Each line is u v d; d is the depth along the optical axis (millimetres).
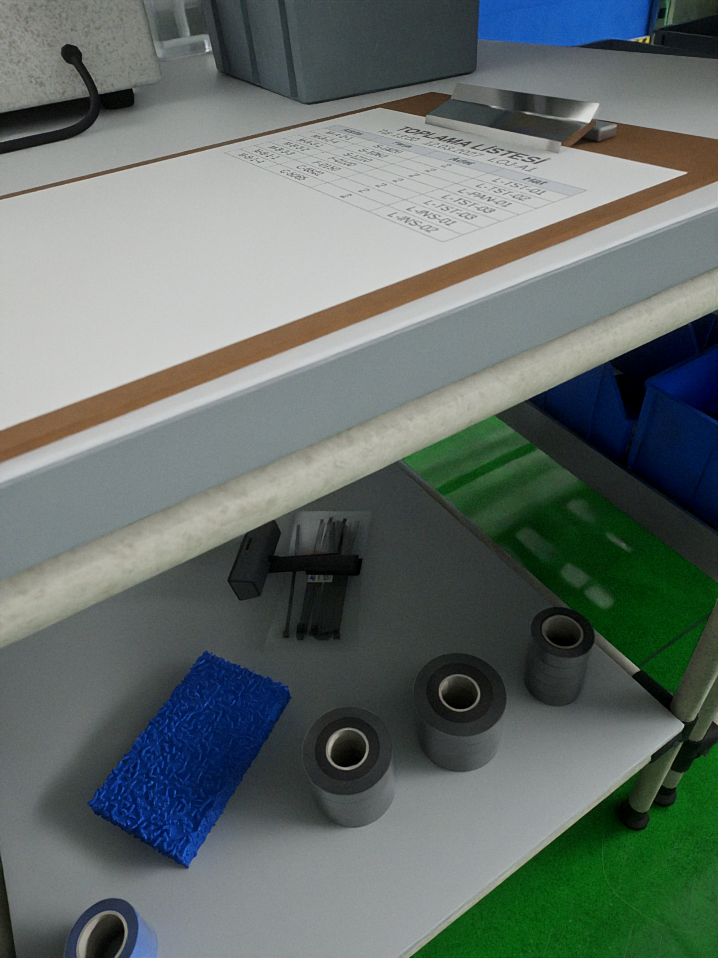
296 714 741
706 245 236
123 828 648
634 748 677
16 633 168
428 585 868
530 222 223
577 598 1194
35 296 211
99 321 192
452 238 218
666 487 749
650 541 1284
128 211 273
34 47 415
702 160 259
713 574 694
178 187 294
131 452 154
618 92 377
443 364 195
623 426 762
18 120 478
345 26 408
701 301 260
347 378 178
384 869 611
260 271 211
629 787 932
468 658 690
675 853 862
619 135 297
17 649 846
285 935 577
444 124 334
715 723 855
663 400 700
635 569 1234
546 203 236
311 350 174
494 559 893
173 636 840
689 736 794
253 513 189
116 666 812
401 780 673
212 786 658
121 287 210
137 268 222
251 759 695
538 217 226
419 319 184
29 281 221
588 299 216
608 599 1186
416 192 259
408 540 935
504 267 204
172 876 622
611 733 692
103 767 712
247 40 469
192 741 698
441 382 199
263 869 620
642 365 874
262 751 710
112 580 174
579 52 492
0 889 643
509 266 204
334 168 295
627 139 291
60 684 799
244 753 681
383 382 186
